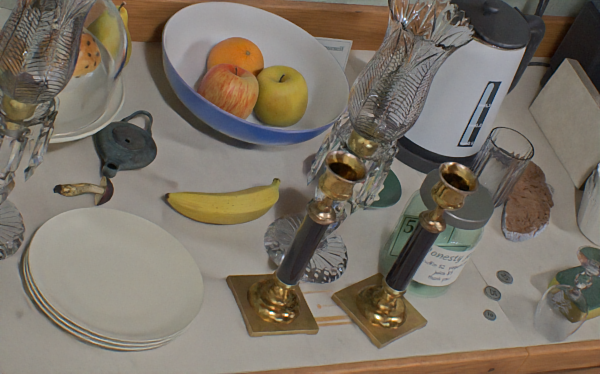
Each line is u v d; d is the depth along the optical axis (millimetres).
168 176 1856
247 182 1904
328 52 2034
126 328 1605
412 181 2037
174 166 1875
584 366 1935
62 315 1572
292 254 1680
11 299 1606
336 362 1717
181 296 1672
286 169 1954
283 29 2057
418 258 1734
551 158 2209
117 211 1725
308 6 2134
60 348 1579
